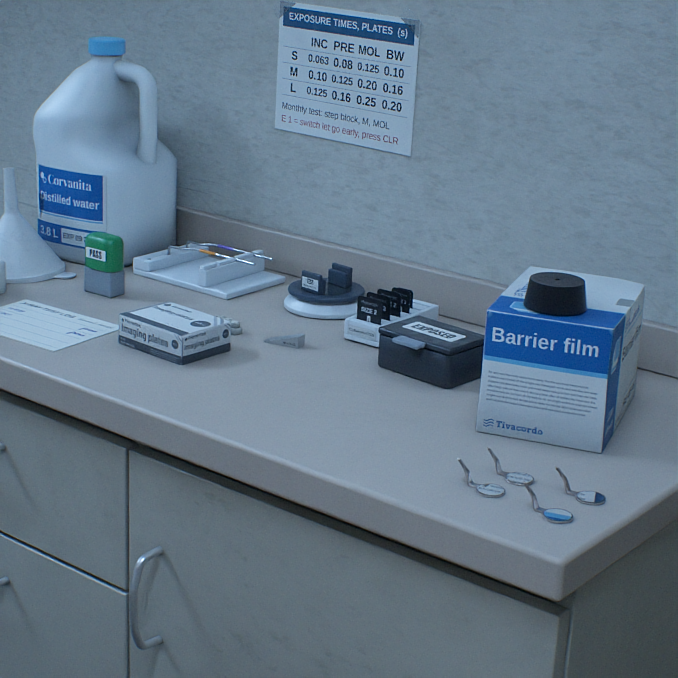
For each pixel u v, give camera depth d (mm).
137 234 1768
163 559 1383
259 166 1783
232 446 1268
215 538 1331
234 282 1704
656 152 1451
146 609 1415
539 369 1276
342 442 1277
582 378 1264
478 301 1605
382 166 1667
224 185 1827
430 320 1485
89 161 1729
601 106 1478
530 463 1251
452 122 1594
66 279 1713
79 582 1473
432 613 1188
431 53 1592
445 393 1405
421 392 1405
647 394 1428
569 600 1123
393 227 1676
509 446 1285
